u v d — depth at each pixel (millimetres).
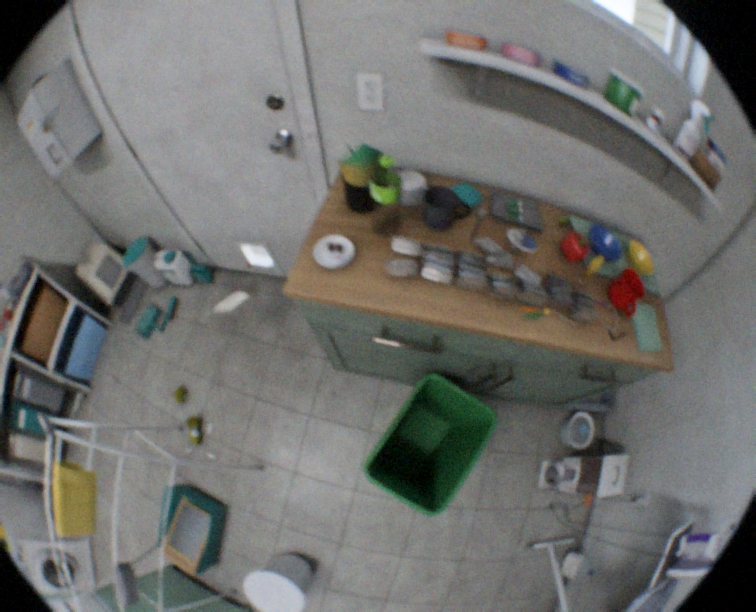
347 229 651
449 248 561
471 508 1013
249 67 494
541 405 1109
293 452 1186
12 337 554
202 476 1115
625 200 529
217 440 1209
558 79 273
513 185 688
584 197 607
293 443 1206
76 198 1132
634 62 164
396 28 367
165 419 1251
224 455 1174
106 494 969
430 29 352
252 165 854
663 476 478
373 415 1255
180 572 802
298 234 1194
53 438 1013
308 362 1386
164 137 727
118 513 921
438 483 819
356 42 418
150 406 1283
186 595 591
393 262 548
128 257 1350
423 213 616
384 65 468
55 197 962
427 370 962
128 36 258
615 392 1070
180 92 547
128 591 276
